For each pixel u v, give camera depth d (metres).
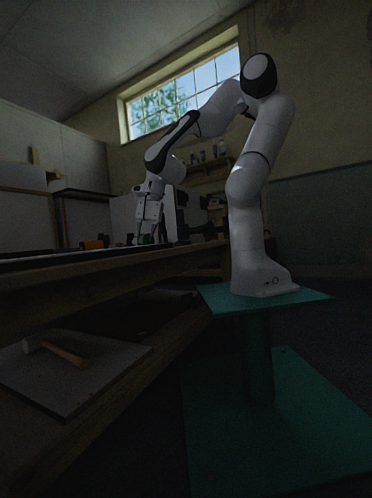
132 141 3.429
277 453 0.531
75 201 1.234
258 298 0.614
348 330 1.131
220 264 2.404
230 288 0.712
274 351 0.979
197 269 2.484
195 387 0.792
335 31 2.087
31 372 0.624
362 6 1.976
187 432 0.611
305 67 2.232
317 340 1.061
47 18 2.377
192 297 1.316
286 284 0.669
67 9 2.307
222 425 0.623
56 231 1.118
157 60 3.066
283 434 0.578
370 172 2.053
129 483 0.506
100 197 1.327
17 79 3.167
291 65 2.292
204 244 0.903
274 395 0.711
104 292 0.539
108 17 2.427
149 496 0.476
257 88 0.602
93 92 3.579
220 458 0.532
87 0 2.241
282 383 0.770
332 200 2.220
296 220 2.400
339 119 2.133
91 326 0.980
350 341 1.024
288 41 2.286
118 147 3.620
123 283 0.596
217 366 0.907
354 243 2.162
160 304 1.220
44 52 2.779
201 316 1.011
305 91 2.251
